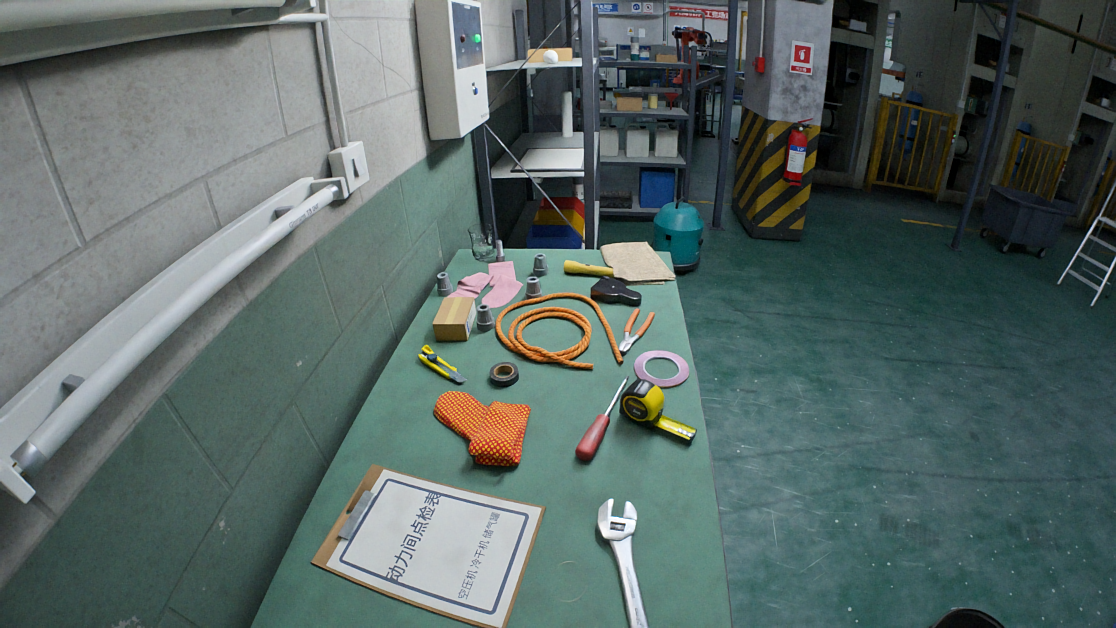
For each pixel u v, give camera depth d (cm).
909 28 453.4
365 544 62.9
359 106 84.8
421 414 88.0
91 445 31.1
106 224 33.1
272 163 61.0
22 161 22.5
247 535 54.8
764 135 305.0
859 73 427.2
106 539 30.9
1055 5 331.6
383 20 88.0
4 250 21.9
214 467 50.0
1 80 18.9
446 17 103.3
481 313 108.8
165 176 40.6
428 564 60.6
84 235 30.5
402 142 107.4
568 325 111.9
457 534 65.2
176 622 37.7
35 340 25.4
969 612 78.8
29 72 21.2
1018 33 320.5
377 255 99.6
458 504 70.0
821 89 275.4
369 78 86.9
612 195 401.3
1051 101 384.1
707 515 66.5
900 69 517.0
